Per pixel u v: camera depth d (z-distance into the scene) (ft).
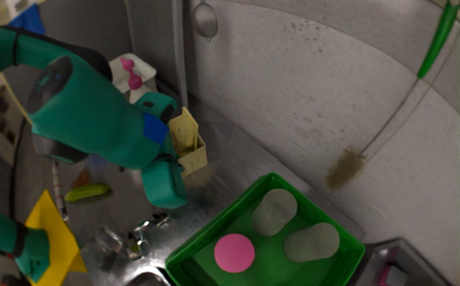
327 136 1.071
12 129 4.376
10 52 0.238
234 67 1.353
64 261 0.920
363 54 0.610
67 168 1.405
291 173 1.478
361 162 0.776
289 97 1.132
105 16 1.770
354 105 0.803
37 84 0.286
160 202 0.835
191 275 0.956
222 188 1.388
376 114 0.724
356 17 0.523
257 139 1.746
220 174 1.463
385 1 0.377
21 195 3.289
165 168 0.854
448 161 0.456
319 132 1.107
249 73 1.273
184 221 1.213
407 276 0.819
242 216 1.232
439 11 0.212
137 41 2.195
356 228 1.157
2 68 0.243
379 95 0.659
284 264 1.016
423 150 0.573
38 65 0.432
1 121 3.511
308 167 1.397
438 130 0.465
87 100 0.385
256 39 1.021
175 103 0.840
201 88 1.991
